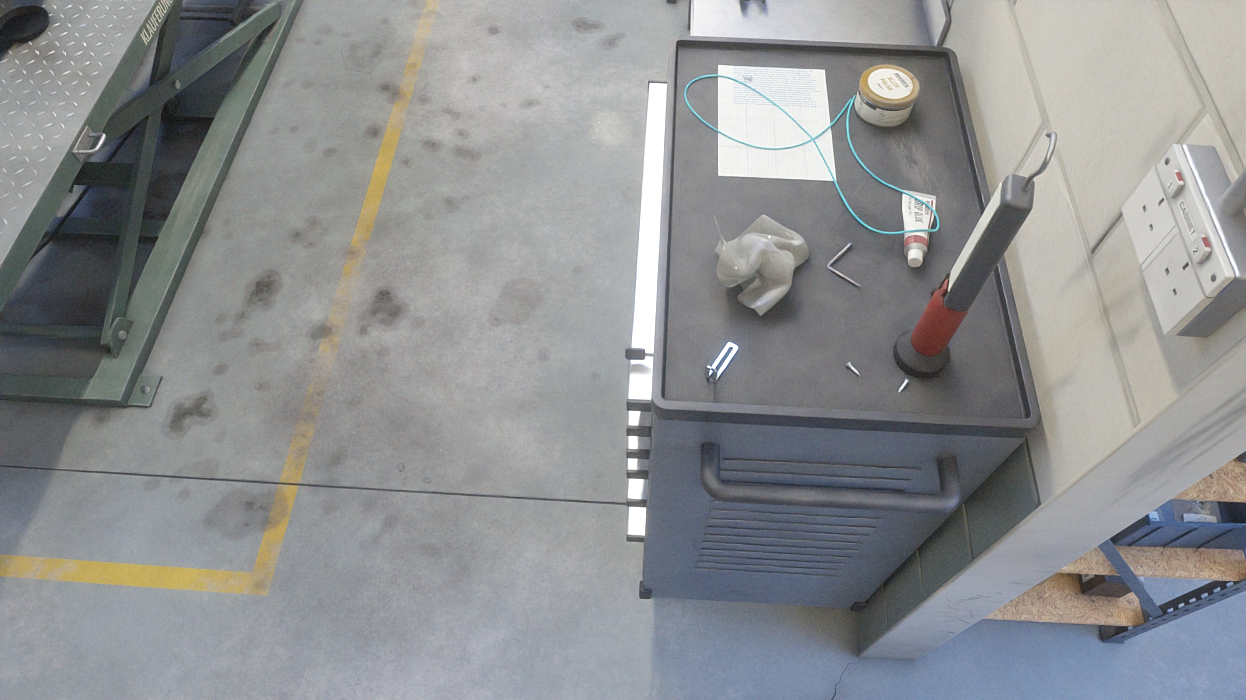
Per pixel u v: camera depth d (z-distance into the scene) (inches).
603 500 76.38
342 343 85.50
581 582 72.32
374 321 86.96
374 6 115.33
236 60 109.29
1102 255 34.32
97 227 92.37
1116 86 33.89
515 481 77.37
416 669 68.42
